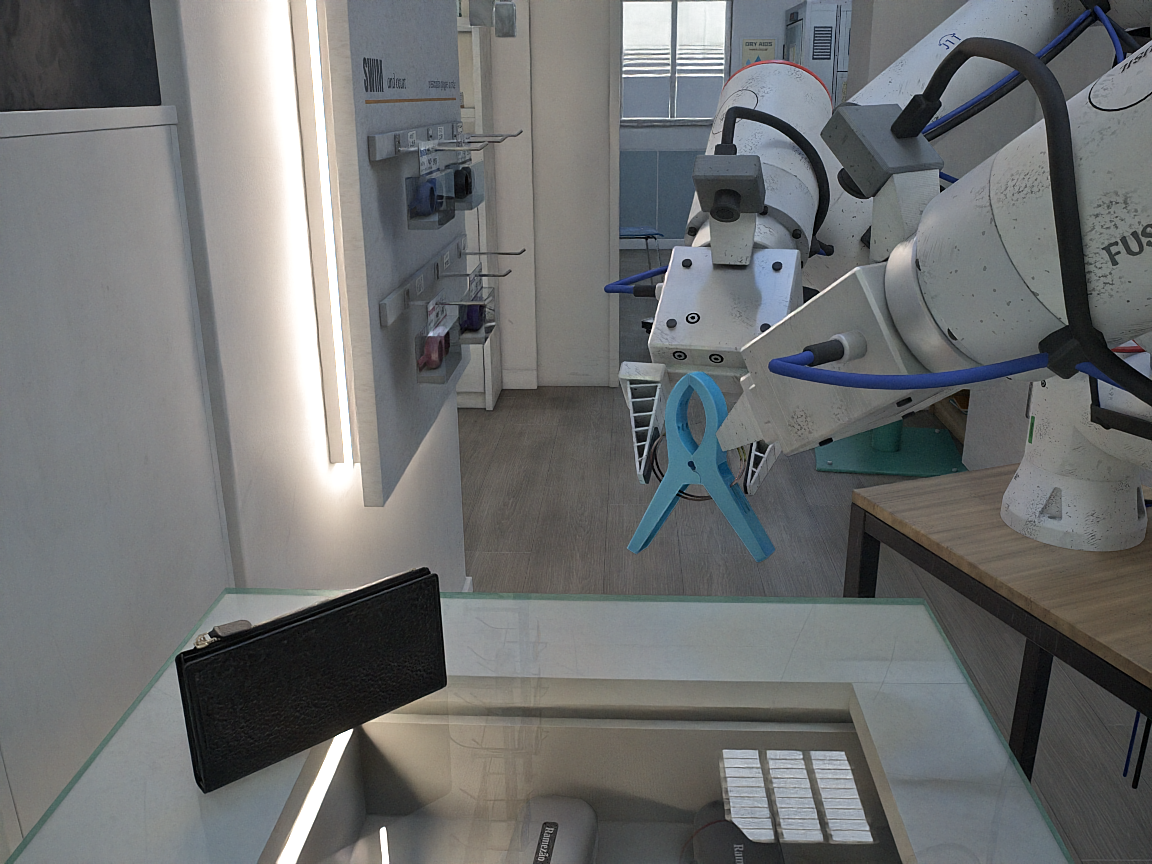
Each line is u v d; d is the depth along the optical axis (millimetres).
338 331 1425
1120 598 927
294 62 1313
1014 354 337
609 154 4571
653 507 545
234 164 1118
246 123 1151
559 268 4751
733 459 3933
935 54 813
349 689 713
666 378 574
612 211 4634
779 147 623
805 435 414
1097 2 807
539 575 3002
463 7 4336
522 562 3087
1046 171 303
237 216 1129
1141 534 1037
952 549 1033
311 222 1382
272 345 1247
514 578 2985
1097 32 3518
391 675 735
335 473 1524
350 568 1611
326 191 1362
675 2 8604
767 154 618
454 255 1967
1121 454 977
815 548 3161
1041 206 304
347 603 706
